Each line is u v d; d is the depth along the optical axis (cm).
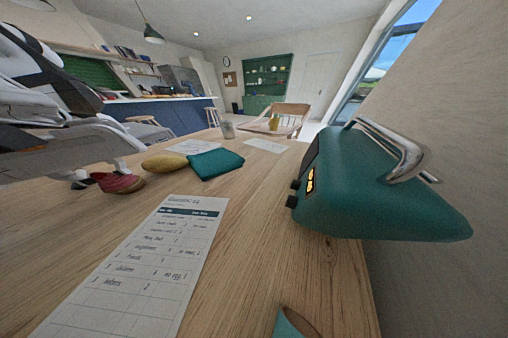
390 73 39.0
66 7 161.8
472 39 17.1
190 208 19.9
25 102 11.6
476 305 7.8
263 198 21.9
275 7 182.2
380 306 12.5
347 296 11.3
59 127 16.5
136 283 12.1
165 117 190.4
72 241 15.7
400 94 27.7
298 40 263.6
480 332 7.3
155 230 16.8
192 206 20.3
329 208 8.0
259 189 24.0
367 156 11.0
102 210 19.8
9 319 10.2
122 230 16.9
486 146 10.8
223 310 10.6
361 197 6.9
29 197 22.4
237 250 14.7
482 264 8.3
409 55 32.6
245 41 300.4
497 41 13.9
